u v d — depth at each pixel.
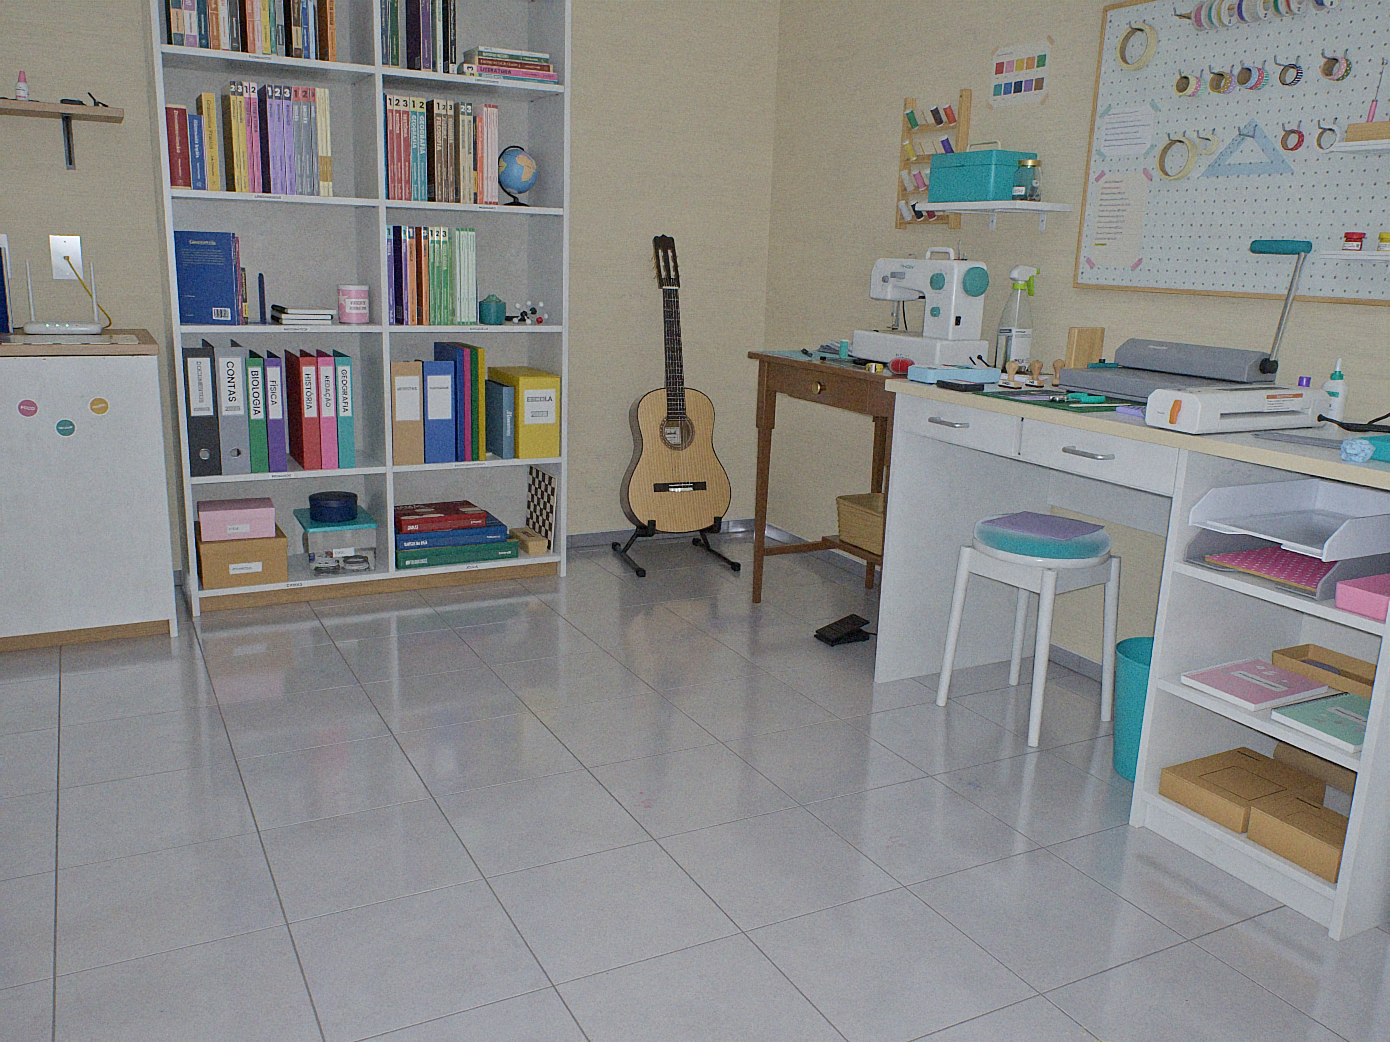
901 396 2.659
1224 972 1.716
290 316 3.134
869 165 3.553
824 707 2.668
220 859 1.930
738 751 2.416
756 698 2.707
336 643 2.977
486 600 3.378
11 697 2.564
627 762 2.347
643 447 3.741
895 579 2.778
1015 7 2.964
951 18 3.178
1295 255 2.315
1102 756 2.454
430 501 3.710
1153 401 1.995
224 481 3.110
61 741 2.353
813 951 1.732
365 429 3.517
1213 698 1.987
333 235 3.391
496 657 2.916
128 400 2.793
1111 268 2.727
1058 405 2.259
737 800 2.200
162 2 3.059
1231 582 1.925
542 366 3.639
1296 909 1.886
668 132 3.831
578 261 3.784
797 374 3.133
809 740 2.483
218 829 2.028
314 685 2.693
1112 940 1.787
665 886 1.895
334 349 3.409
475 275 3.332
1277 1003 1.647
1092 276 2.780
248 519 3.191
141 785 2.178
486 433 3.614
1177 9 2.512
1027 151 2.967
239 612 3.194
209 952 1.679
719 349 4.105
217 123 3.184
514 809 2.136
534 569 3.628
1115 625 2.588
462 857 1.962
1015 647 2.820
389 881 1.881
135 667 2.766
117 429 2.795
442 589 3.470
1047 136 2.903
